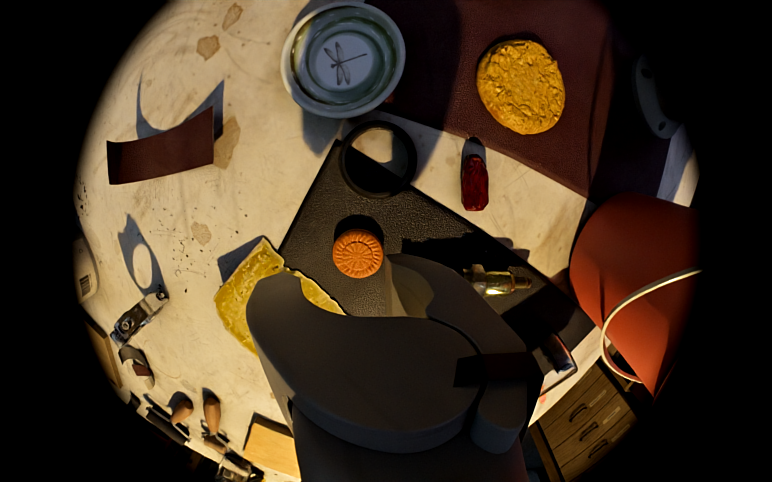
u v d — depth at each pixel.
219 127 0.207
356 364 0.064
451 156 0.217
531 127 0.197
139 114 0.197
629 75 0.182
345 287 0.253
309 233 0.236
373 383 0.058
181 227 0.236
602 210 0.213
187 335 0.281
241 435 0.355
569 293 0.259
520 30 0.180
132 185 0.221
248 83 0.196
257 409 0.322
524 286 0.228
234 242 0.240
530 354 0.061
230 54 0.186
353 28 0.175
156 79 0.187
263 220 0.234
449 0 0.174
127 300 0.270
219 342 0.281
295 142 0.213
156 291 0.246
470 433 0.052
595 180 0.219
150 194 0.224
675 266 0.115
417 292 0.119
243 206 0.230
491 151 0.215
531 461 1.871
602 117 0.200
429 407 0.051
